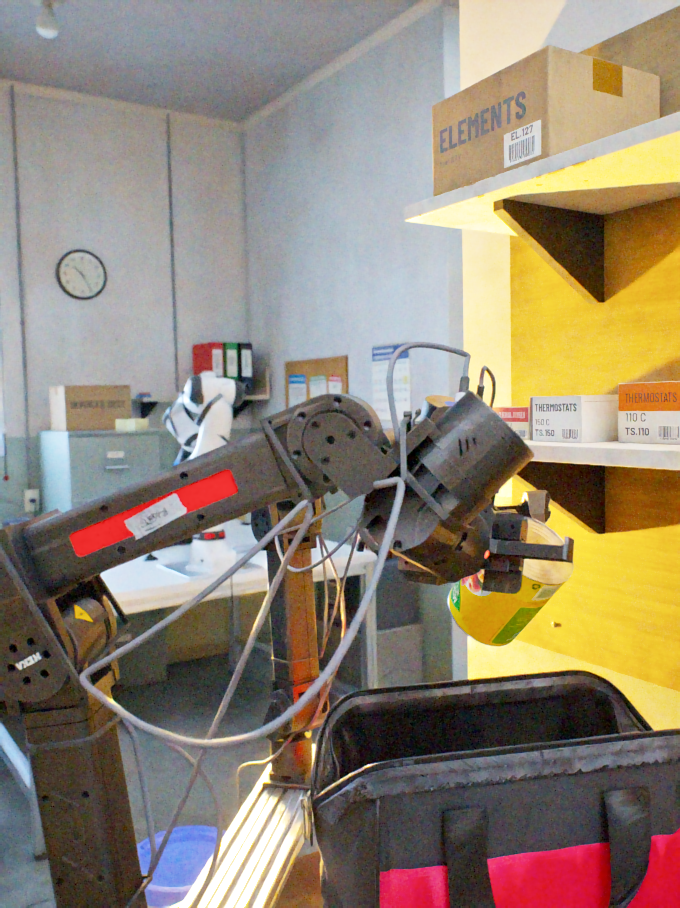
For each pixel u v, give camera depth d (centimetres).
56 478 417.4
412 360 379.2
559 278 110.4
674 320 96.1
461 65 126.8
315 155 440.3
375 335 402.7
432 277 364.2
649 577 100.9
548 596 71.3
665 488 98.3
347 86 411.8
